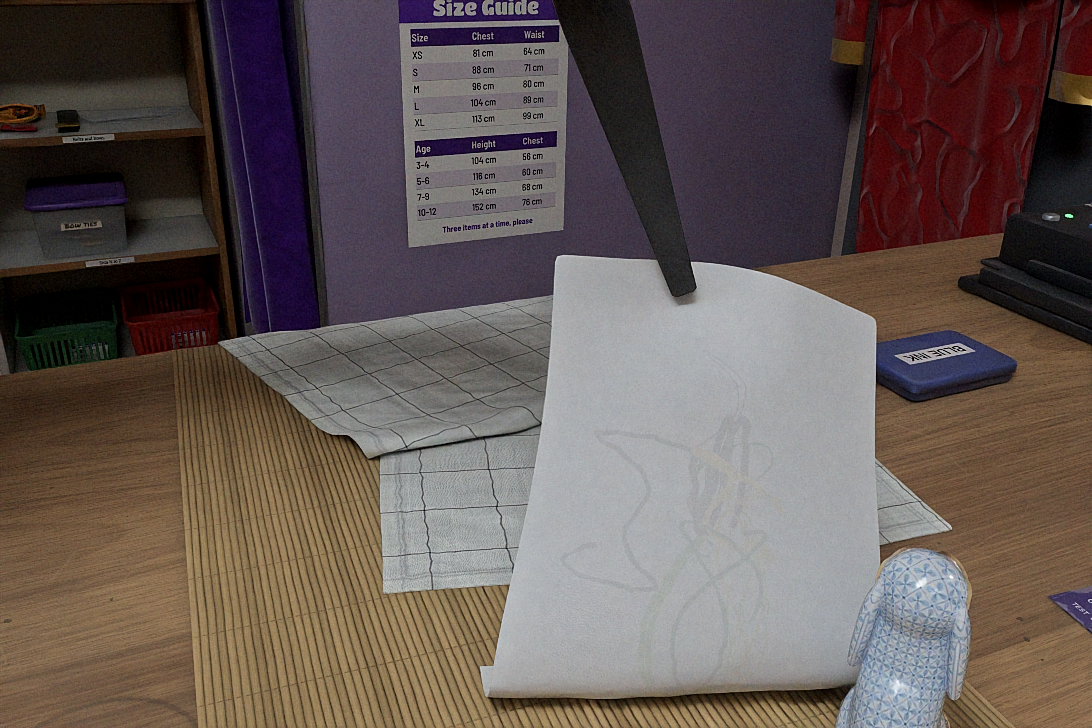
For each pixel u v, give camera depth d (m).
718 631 0.370
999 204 1.599
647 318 0.389
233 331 2.603
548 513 0.390
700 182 1.929
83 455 0.567
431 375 0.661
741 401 0.372
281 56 2.121
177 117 2.482
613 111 0.346
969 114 1.627
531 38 1.672
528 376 0.663
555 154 1.775
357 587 0.455
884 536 0.507
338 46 1.546
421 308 1.784
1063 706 0.401
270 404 0.621
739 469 0.372
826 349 0.393
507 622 0.378
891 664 0.339
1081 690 0.410
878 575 0.340
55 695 0.395
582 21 0.326
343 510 0.513
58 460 0.561
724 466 0.372
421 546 0.484
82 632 0.430
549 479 0.394
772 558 0.372
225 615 0.435
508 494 0.528
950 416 0.635
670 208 0.367
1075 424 0.628
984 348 0.695
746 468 0.372
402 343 0.709
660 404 0.381
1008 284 0.806
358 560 0.474
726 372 0.374
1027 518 0.528
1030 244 0.872
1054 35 1.436
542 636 0.374
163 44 2.558
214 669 0.405
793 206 2.049
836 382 0.394
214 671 0.404
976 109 1.611
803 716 0.388
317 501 0.521
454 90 1.651
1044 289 0.823
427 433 0.566
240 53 2.116
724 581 0.370
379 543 0.487
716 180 1.943
